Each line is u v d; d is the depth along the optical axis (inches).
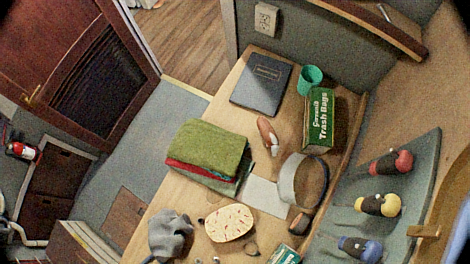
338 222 18.23
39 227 46.95
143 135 67.76
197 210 26.94
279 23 27.02
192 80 72.51
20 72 26.70
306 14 23.23
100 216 60.44
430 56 12.57
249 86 30.83
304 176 27.40
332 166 27.50
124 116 64.42
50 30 28.94
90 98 48.24
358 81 28.08
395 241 8.83
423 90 12.88
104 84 50.59
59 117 40.98
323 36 24.89
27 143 36.66
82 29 36.09
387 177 13.43
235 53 38.01
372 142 20.60
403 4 14.21
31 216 43.07
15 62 24.66
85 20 35.47
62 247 44.48
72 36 34.69
